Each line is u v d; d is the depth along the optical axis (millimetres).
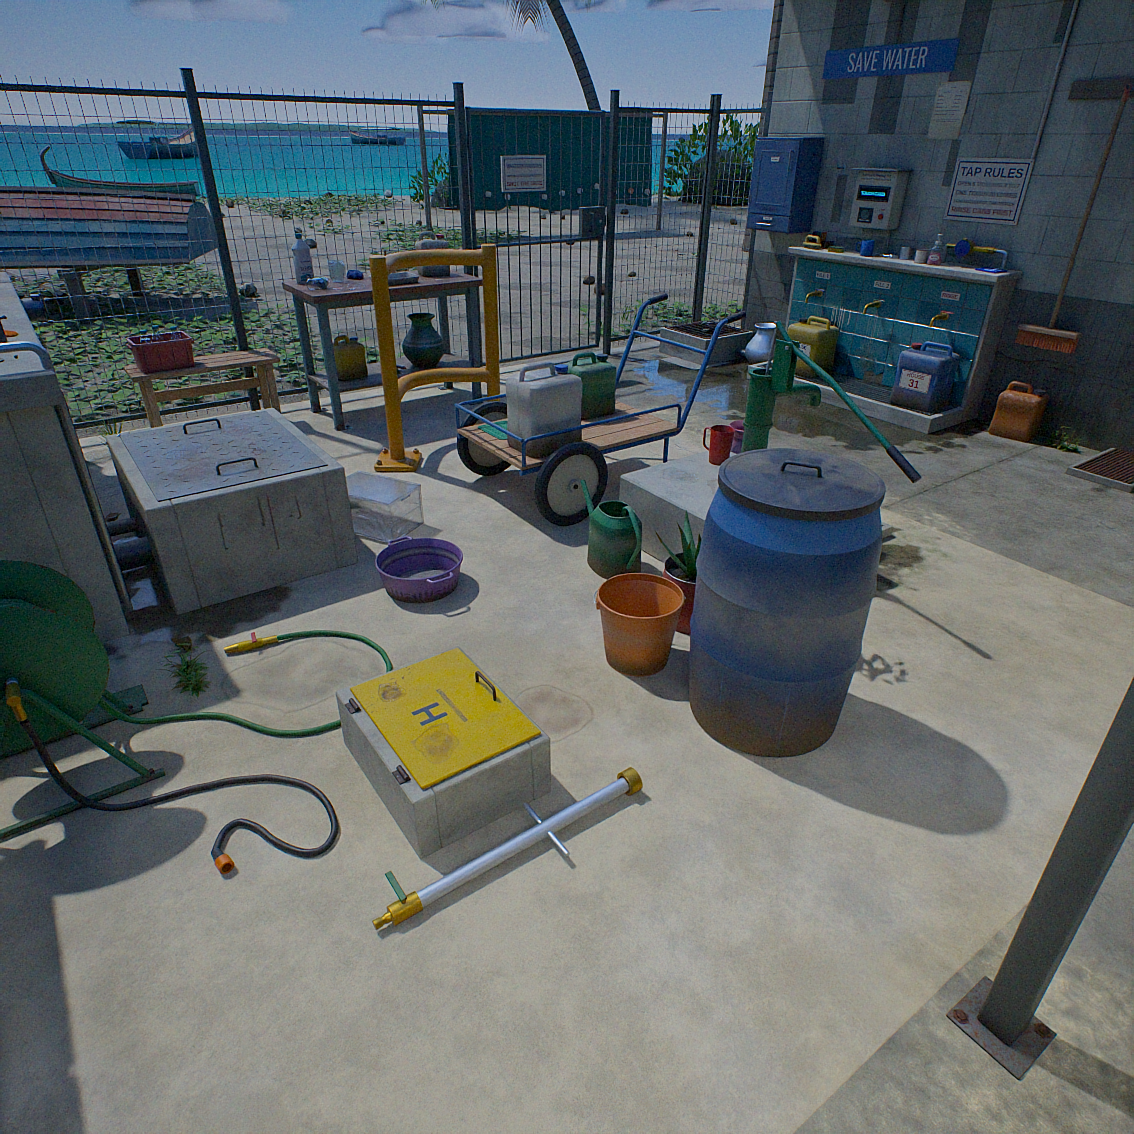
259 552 2981
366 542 3423
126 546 2952
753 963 1698
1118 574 3223
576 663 2651
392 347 3900
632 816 2058
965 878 1898
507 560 3289
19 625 1836
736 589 2027
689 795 2125
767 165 5485
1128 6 3841
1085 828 1282
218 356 4583
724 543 2024
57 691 1949
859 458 4361
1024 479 4108
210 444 3230
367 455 4347
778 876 1897
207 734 2327
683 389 5524
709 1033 1566
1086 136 4120
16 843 1972
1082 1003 1631
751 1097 1465
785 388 2917
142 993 1633
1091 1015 1609
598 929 1766
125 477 3011
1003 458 4374
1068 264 4277
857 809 2087
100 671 1991
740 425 3943
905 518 3680
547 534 3506
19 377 2262
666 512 3160
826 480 2007
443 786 1879
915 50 4691
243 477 2926
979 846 1984
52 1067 1506
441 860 1930
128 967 1683
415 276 4632
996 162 4495
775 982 1661
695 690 2335
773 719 2162
